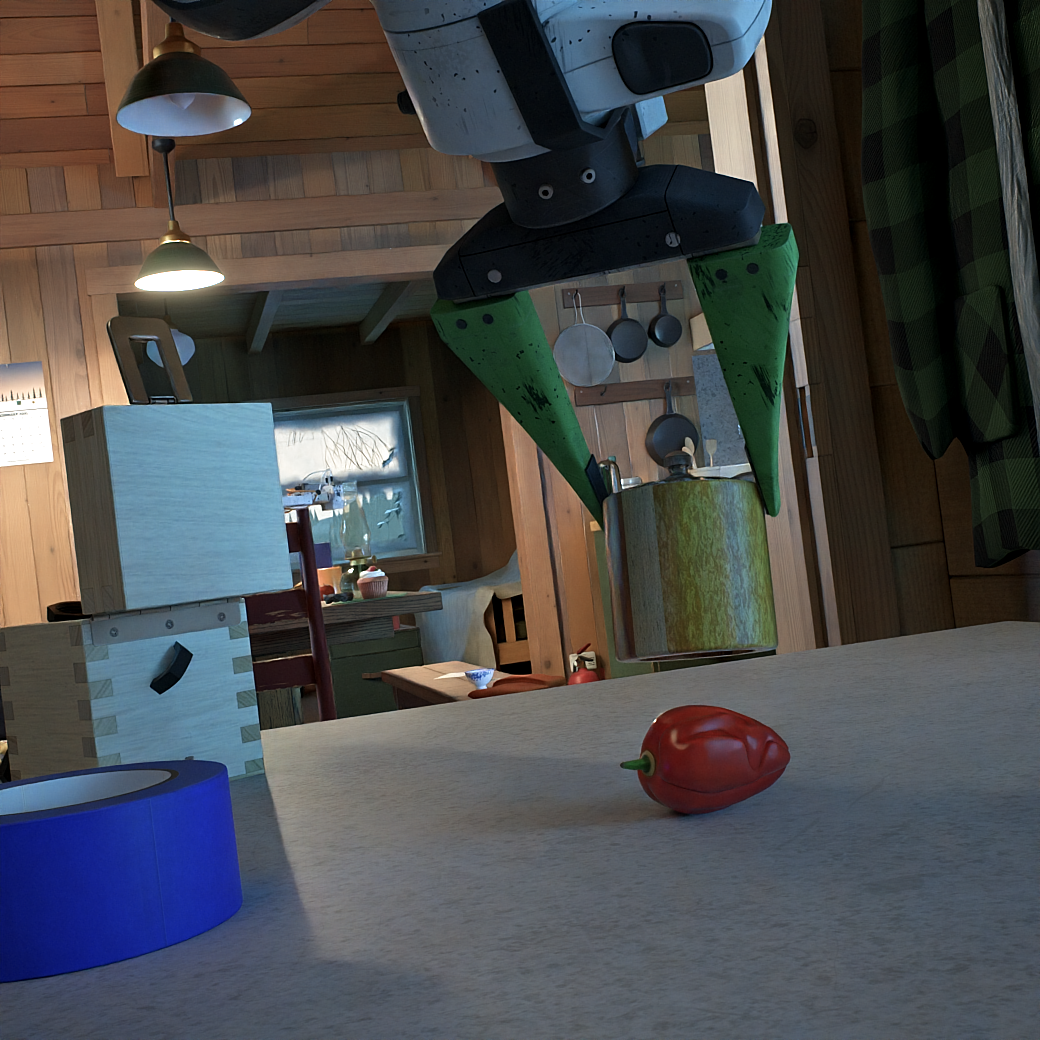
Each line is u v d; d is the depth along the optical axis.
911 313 1.451
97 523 0.728
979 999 0.316
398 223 6.381
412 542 10.211
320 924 0.454
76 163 6.061
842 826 0.502
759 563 0.591
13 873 0.430
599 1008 0.341
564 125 0.473
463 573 10.213
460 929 0.428
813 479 1.655
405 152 6.419
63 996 0.408
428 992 0.370
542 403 0.595
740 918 0.403
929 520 1.691
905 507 1.684
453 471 10.231
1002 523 1.400
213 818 0.473
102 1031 0.371
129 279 6.076
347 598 3.386
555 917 0.428
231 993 0.390
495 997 0.359
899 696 0.815
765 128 1.671
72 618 0.822
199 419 0.756
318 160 6.321
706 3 0.457
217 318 9.164
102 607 0.731
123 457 0.721
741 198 0.518
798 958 0.360
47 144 5.977
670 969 0.364
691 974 0.358
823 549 1.650
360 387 10.095
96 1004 0.396
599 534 6.455
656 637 0.580
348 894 0.491
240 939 0.448
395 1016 0.354
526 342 0.578
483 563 10.251
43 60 5.759
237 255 6.213
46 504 5.970
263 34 0.516
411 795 0.680
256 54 5.973
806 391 1.648
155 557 0.729
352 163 6.357
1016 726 0.666
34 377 5.979
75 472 0.740
